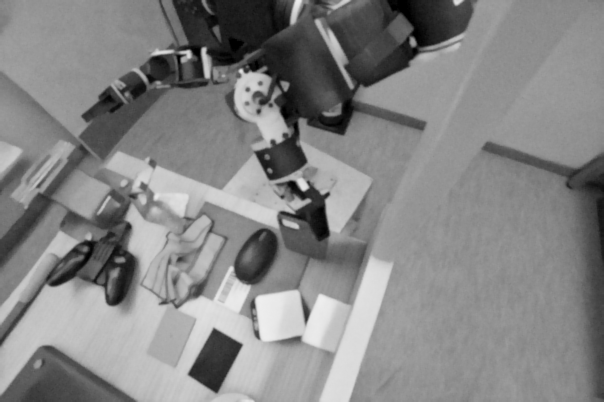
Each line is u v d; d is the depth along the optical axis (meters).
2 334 0.483
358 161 1.702
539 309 1.261
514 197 1.544
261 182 1.119
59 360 0.445
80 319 0.501
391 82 1.596
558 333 1.207
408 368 1.190
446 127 0.151
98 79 1.530
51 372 0.436
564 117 1.312
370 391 1.157
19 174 1.479
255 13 0.436
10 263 1.494
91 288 0.529
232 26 0.490
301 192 0.346
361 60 0.259
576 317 1.233
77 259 0.500
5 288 1.427
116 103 0.547
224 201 0.607
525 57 0.104
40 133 1.521
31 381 0.431
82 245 0.520
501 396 1.110
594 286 1.292
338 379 0.304
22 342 0.484
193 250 0.542
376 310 0.337
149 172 0.494
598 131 1.298
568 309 1.251
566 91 1.209
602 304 1.253
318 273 0.530
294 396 0.435
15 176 1.463
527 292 1.302
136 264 0.550
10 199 1.472
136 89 0.590
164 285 0.506
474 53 0.117
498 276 1.349
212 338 0.480
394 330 1.271
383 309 1.319
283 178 0.361
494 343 1.209
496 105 0.127
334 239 0.558
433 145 0.168
